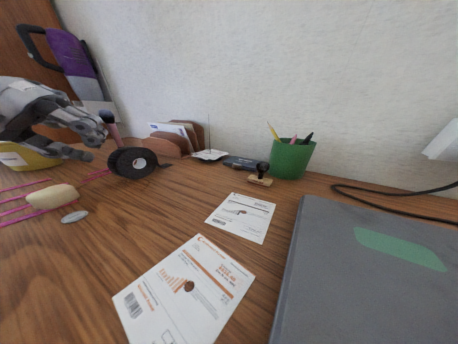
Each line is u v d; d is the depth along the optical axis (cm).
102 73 58.9
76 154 22.9
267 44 27.9
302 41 25.2
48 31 47.0
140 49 44.0
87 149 48.2
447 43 18.5
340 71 24.6
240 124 39.2
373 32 21.0
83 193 23.6
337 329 7.5
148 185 26.5
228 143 44.5
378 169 28.6
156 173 31.5
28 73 53.3
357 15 21.0
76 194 21.6
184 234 16.3
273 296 11.0
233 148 44.5
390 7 19.3
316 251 11.7
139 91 53.8
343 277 9.9
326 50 24.3
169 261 13.3
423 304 8.6
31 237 15.5
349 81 24.7
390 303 8.6
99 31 49.0
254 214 19.6
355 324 7.7
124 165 25.1
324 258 11.1
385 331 7.5
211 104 40.8
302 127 31.9
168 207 20.7
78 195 22.0
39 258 13.4
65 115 18.1
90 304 10.4
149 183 27.2
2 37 47.1
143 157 28.1
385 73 22.3
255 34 28.0
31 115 17.4
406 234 13.5
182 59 38.5
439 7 17.7
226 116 40.2
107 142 58.5
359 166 30.0
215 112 41.4
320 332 7.4
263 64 29.8
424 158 24.6
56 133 64.1
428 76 20.5
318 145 32.0
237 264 13.2
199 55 35.6
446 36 18.3
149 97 52.6
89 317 9.7
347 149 29.6
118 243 15.1
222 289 11.3
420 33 19.1
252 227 17.4
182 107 46.9
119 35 45.5
